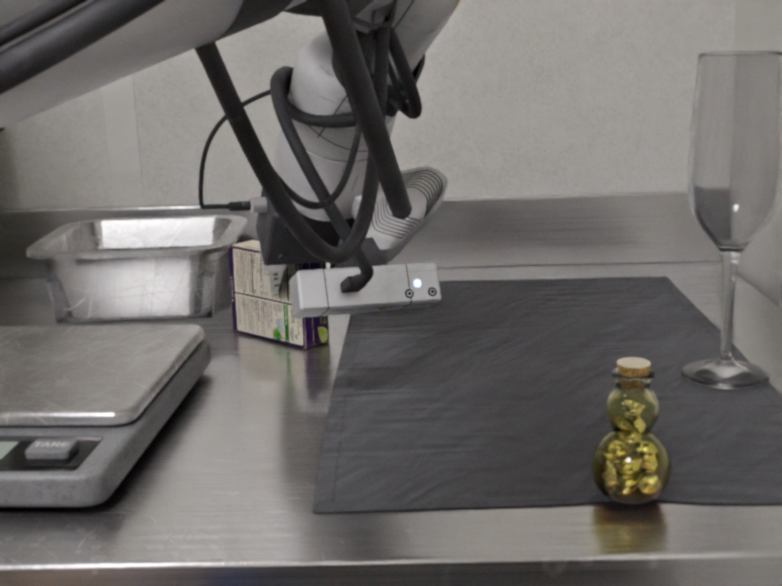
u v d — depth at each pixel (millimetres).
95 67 251
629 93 1026
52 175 1057
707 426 635
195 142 1046
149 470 599
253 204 725
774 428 629
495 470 583
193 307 897
